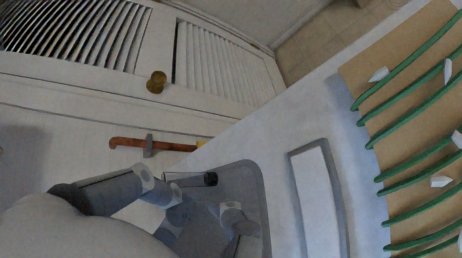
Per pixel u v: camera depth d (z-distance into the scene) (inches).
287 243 4.80
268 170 6.22
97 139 14.42
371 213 2.93
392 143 2.61
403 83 2.43
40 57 12.09
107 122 15.38
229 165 7.98
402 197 2.12
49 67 12.79
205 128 22.52
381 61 2.92
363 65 3.37
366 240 2.77
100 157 13.95
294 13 40.49
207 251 8.27
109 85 17.41
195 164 11.09
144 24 25.20
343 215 3.38
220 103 27.38
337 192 3.68
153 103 19.74
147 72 21.51
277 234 5.23
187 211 4.47
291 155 5.14
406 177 2.15
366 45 3.59
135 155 16.32
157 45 24.67
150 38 24.40
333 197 3.66
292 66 46.60
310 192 4.20
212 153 9.59
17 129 8.60
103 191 2.07
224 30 40.47
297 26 44.28
